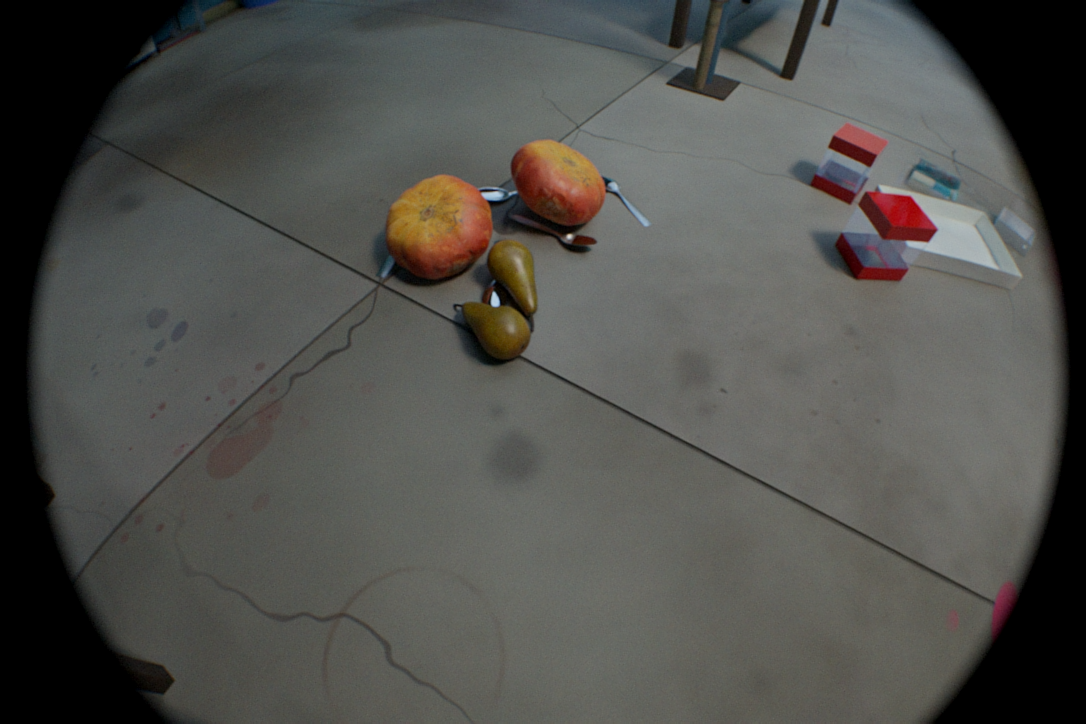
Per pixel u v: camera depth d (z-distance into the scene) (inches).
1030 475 21.92
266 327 27.53
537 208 30.73
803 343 27.36
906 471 22.33
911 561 19.73
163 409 23.88
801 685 16.77
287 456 22.47
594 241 31.61
